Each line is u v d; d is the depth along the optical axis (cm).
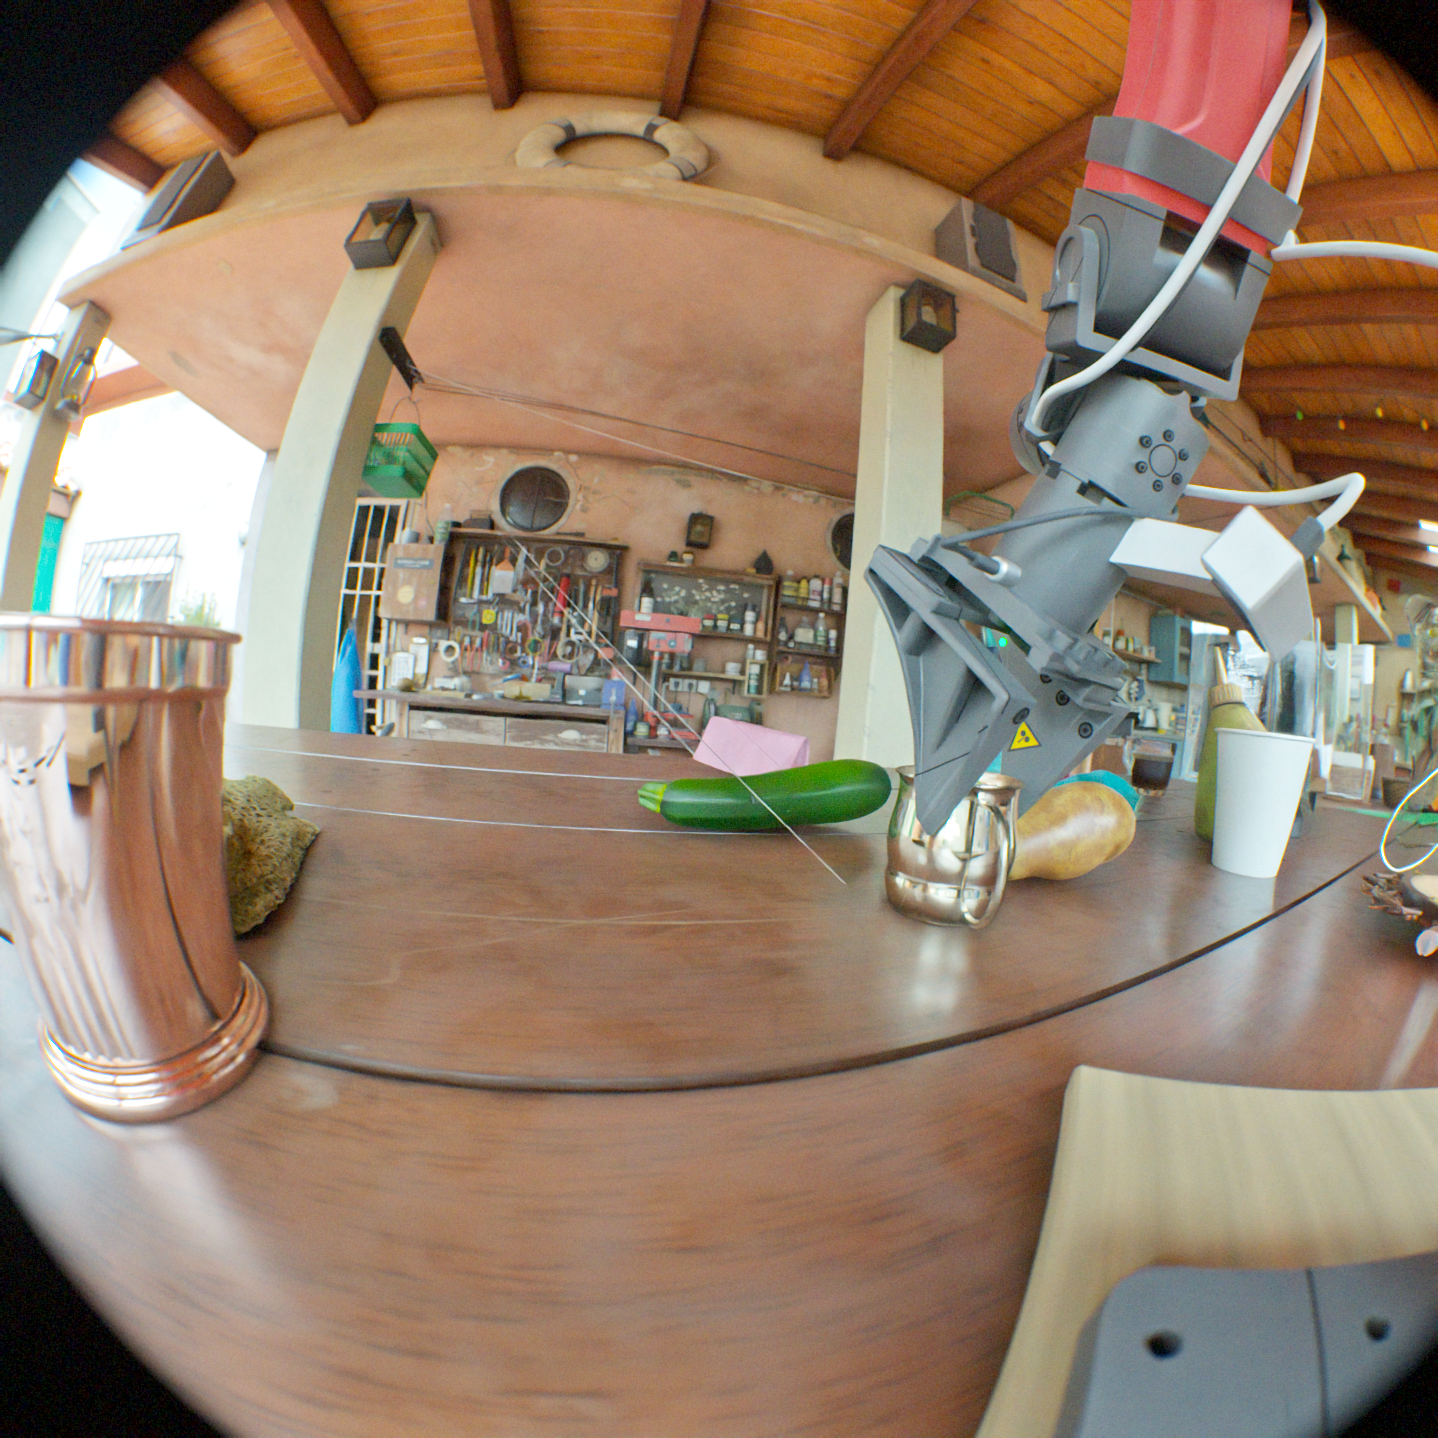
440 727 218.3
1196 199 8.5
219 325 92.8
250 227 58.6
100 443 176.7
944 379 181.5
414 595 238.3
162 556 235.9
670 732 267.4
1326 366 140.0
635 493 292.3
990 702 19.9
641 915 21.8
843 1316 5.3
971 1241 6.8
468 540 262.0
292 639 91.8
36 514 49.8
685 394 213.5
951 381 182.0
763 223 108.3
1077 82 66.1
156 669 5.5
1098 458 16.8
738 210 103.5
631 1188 8.0
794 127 123.8
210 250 56.8
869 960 19.6
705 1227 7.2
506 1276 5.1
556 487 282.0
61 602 181.5
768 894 26.1
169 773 6.1
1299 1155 5.5
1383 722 342.4
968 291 127.3
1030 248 162.1
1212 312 11.9
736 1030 14.3
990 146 113.1
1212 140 6.4
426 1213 5.8
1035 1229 6.9
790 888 27.3
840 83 95.2
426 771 44.6
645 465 292.4
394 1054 9.9
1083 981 17.5
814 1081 12.3
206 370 114.4
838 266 125.1
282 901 14.9
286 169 65.3
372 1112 7.8
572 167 92.4
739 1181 8.6
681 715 278.7
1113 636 422.2
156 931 5.4
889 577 22.4
